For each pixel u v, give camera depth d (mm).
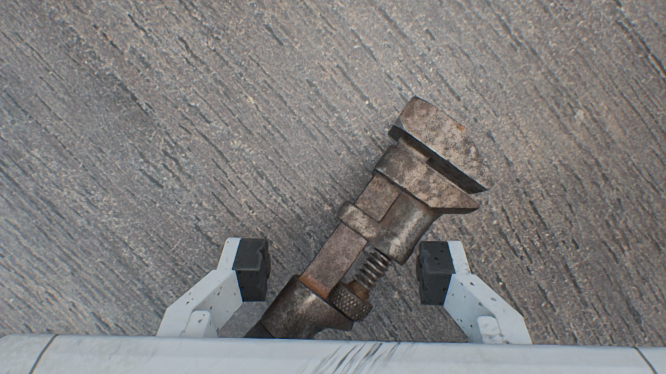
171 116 195
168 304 208
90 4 187
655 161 207
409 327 215
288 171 201
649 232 212
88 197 199
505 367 103
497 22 194
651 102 202
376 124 199
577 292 215
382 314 213
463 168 144
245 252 145
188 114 195
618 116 203
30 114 193
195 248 205
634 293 217
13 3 185
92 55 190
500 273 212
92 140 195
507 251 211
